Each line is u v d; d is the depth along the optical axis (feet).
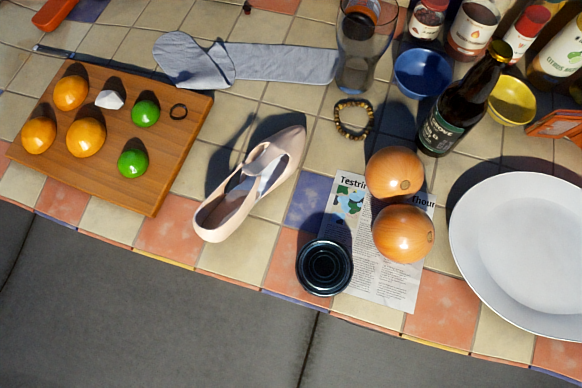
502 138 1.843
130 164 1.685
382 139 1.849
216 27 2.102
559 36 1.649
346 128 1.873
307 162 1.815
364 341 4.272
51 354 4.233
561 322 1.492
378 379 4.134
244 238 1.694
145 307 4.437
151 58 2.040
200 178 1.797
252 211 1.736
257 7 2.148
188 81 1.885
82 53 2.084
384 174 1.516
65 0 2.152
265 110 1.915
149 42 2.081
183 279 4.540
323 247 1.571
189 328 4.352
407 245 1.414
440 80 1.886
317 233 1.696
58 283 4.534
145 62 2.032
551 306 1.542
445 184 1.763
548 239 1.645
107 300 4.467
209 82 1.913
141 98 1.884
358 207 1.730
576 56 1.625
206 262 1.662
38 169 1.770
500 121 1.777
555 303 1.545
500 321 1.551
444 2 1.747
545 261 1.611
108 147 1.795
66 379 4.136
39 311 4.410
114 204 1.761
